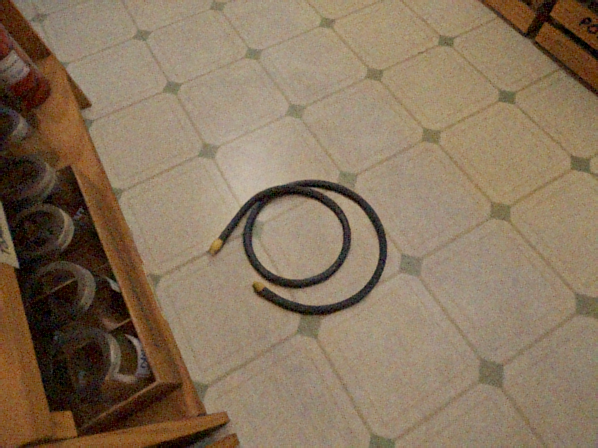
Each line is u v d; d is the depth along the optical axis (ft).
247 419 1.954
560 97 2.828
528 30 3.054
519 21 3.063
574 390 1.975
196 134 2.761
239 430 1.933
